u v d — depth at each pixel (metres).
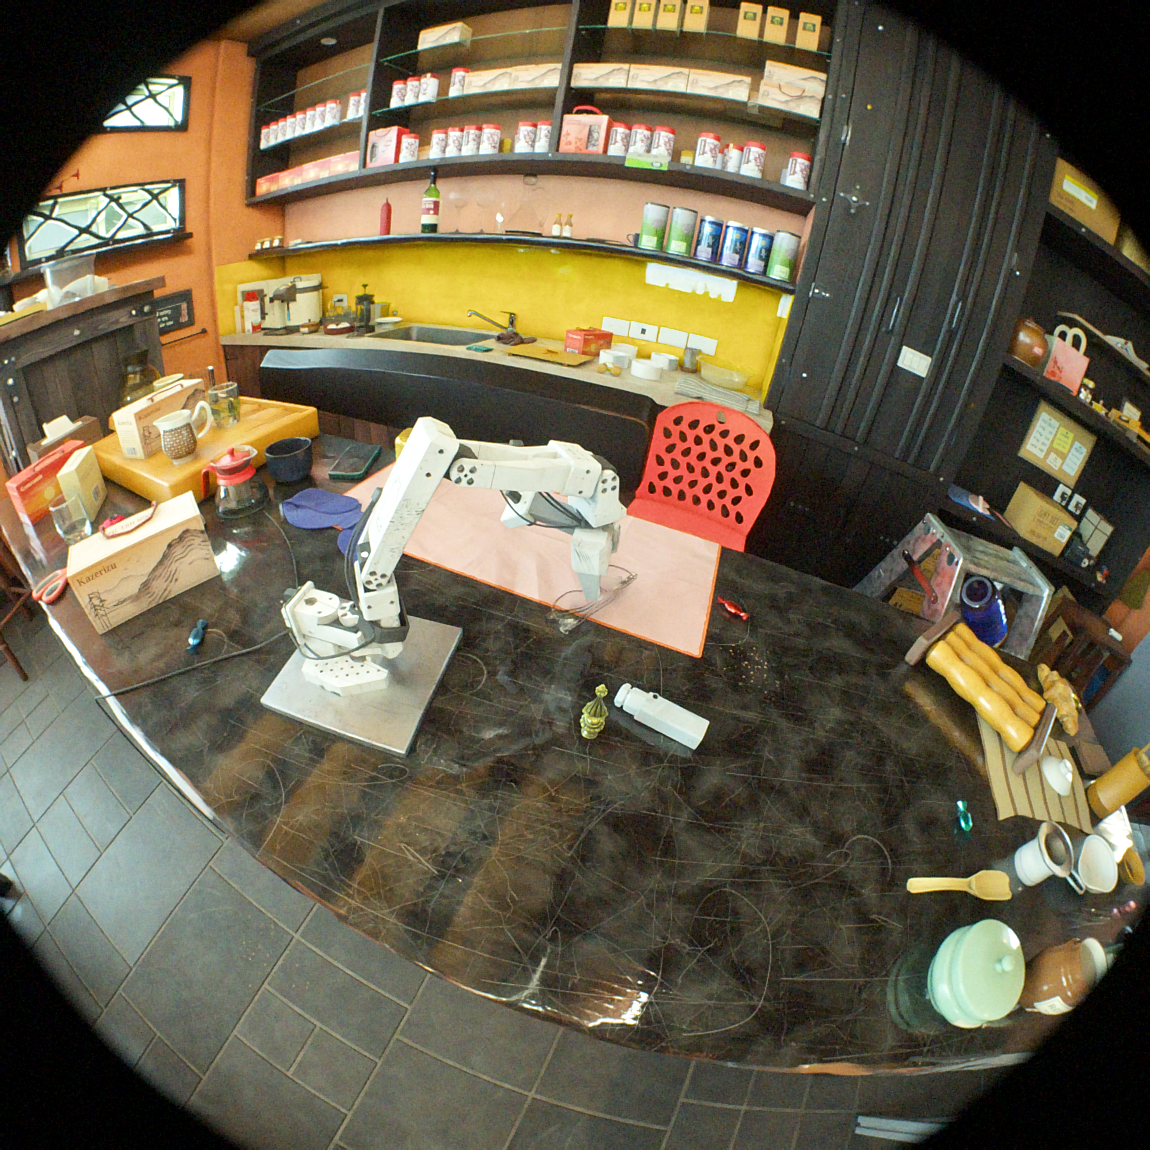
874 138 0.795
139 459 0.636
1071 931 0.225
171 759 0.320
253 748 0.357
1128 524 1.091
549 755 0.413
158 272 1.382
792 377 1.387
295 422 0.813
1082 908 0.242
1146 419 0.931
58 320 0.567
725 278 1.510
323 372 0.943
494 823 0.353
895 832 0.363
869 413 1.331
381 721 0.399
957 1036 0.181
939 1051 0.175
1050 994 0.156
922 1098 0.423
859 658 0.568
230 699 0.391
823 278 1.155
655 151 1.120
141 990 0.453
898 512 1.486
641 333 1.797
